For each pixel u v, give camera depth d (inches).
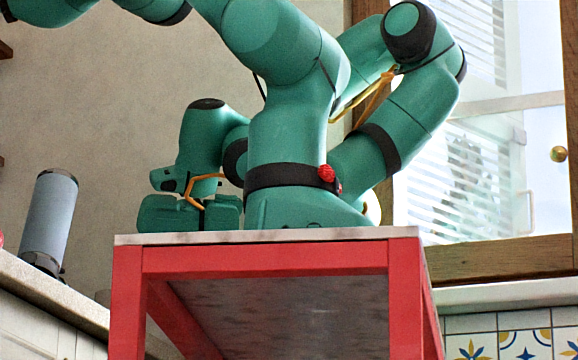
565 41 122.86
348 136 114.37
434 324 89.98
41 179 114.91
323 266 77.64
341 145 112.65
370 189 111.94
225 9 90.21
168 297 85.63
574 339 113.41
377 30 117.20
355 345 97.44
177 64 135.52
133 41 138.18
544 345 114.14
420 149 113.27
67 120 138.05
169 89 134.95
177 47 136.12
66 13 101.03
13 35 143.70
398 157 112.18
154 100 135.17
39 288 104.54
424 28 112.57
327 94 89.28
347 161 110.85
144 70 136.66
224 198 122.57
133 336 78.14
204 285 86.26
